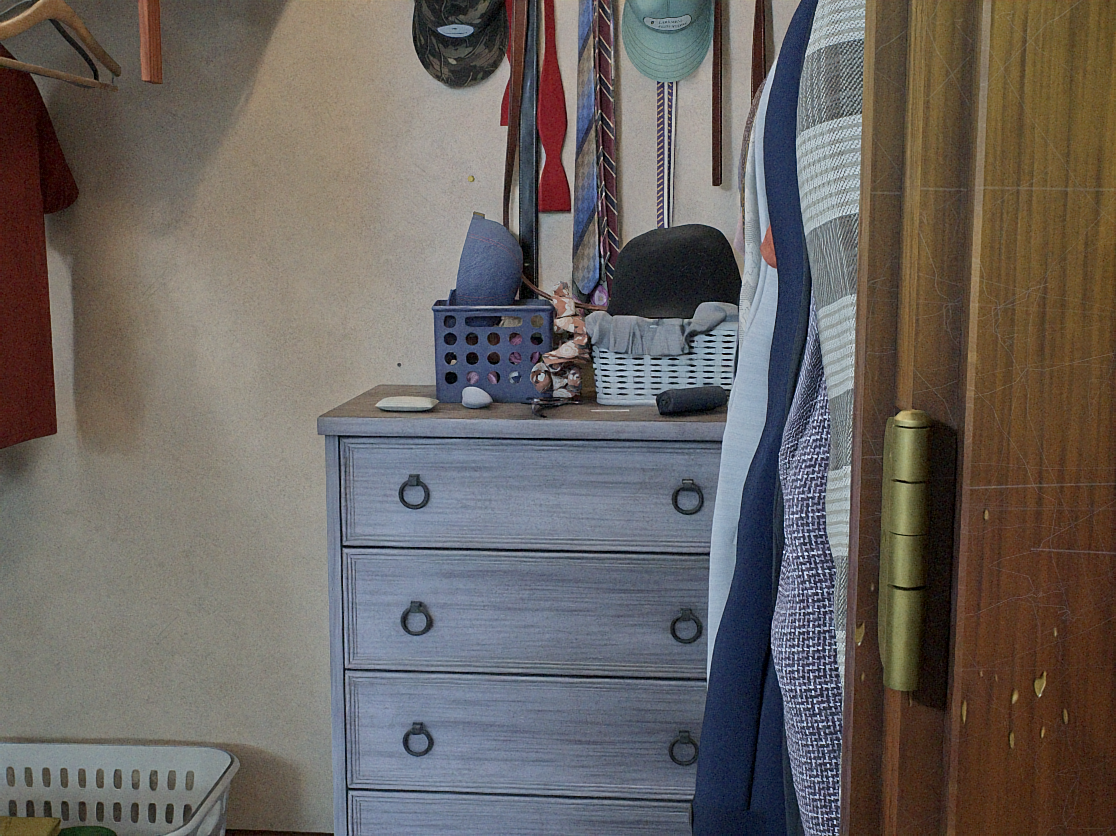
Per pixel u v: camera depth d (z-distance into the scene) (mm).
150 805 2517
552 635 1983
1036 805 454
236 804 2502
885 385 491
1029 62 421
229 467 2412
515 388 2099
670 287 2055
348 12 2283
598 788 2008
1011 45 421
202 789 2435
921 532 446
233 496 2419
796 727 771
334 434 1955
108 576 2461
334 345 2365
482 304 2115
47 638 2488
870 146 482
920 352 451
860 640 505
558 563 1966
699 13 2201
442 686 2008
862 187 502
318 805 2488
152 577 2454
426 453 1961
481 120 2289
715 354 2035
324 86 2304
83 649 2485
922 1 444
